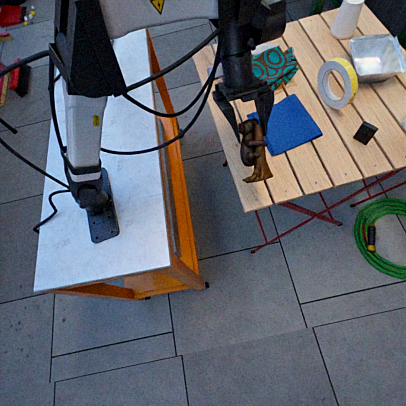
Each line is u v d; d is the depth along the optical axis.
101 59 0.325
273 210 1.353
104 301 1.273
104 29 0.301
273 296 1.190
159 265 0.576
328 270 1.204
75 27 0.288
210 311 1.197
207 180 1.470
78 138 0.435
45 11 2.370
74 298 1.296
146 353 1.159
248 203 0.616
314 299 1.163
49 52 0.365
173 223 1.060
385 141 0.636
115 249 0.603
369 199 1.239
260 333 1.136
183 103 1.721
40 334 1.247
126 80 0.824
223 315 1.183
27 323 1.275
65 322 1.255
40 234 0.642
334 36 0.796
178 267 0.657
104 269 0.587
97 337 1.211
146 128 0.735
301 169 0.634
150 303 1.243
